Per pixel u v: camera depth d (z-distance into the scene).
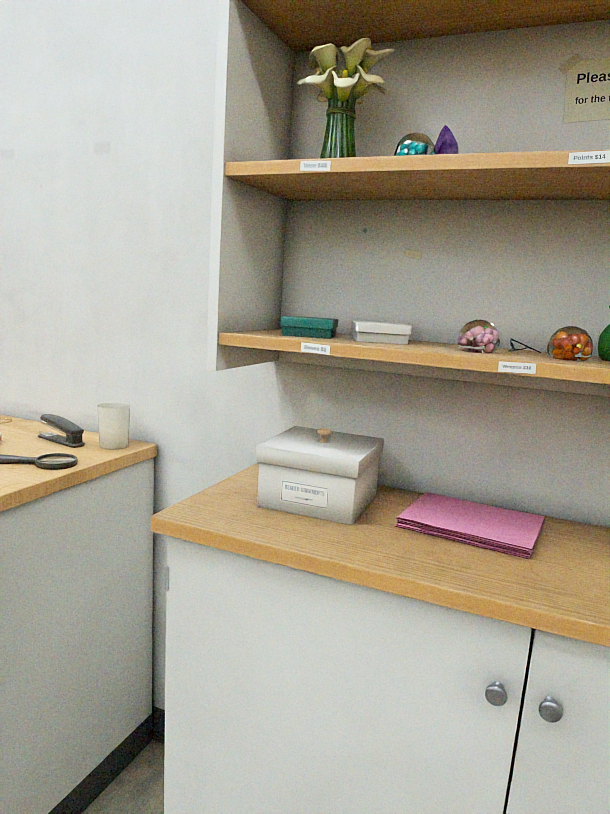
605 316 1.012
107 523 1.325
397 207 1.128
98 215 1.433
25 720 1.165
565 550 0.944
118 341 1.464
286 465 1.020
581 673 0.758
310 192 1.101
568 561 0.903
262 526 0.971
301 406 1.287
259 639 0.956
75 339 1.520
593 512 1.078
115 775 1.469
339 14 0.992
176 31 1.277
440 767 0.859
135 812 1.376
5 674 1.105
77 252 1.476
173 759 1.075
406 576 0.823
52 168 1.470
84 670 1.313
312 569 0.875
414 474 1.206
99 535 1.305
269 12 1.000
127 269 1.421
